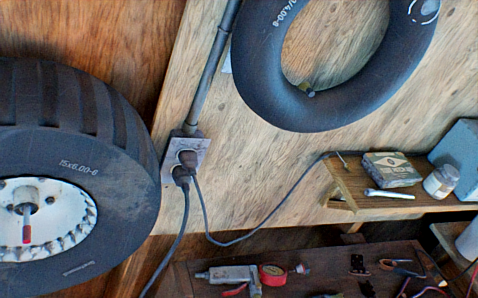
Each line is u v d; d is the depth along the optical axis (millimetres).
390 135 959
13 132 486
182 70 660
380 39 743
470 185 934
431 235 1729
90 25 673
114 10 668
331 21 683
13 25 638
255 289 974
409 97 883
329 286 1095
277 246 1393
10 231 661
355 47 738
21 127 487
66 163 538
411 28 650
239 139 813
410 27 649
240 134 804
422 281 1223
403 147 1010
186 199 739
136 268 1050
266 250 1389
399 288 1174
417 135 992
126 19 684
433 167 1032
